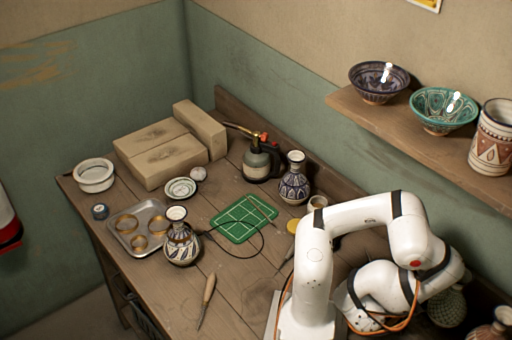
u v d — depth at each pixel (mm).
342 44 1224
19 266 1925
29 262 1948
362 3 1119
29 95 1587
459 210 1146
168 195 1484
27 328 2104
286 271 1301
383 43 1120
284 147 1597
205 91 1923
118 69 1747
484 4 889
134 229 1399
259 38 1493
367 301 1062
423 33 1024
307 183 1441
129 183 1557
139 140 1619
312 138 1486
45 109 1649
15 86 1537
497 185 869
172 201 1497
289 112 1525
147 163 1532
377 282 1003
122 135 1911
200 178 1545
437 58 1022
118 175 1585
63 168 1819
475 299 1198
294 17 1325
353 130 1321
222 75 1762
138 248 1341
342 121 1342
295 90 1452
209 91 1896
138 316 1874
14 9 1415
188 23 1799
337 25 1210
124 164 1626
